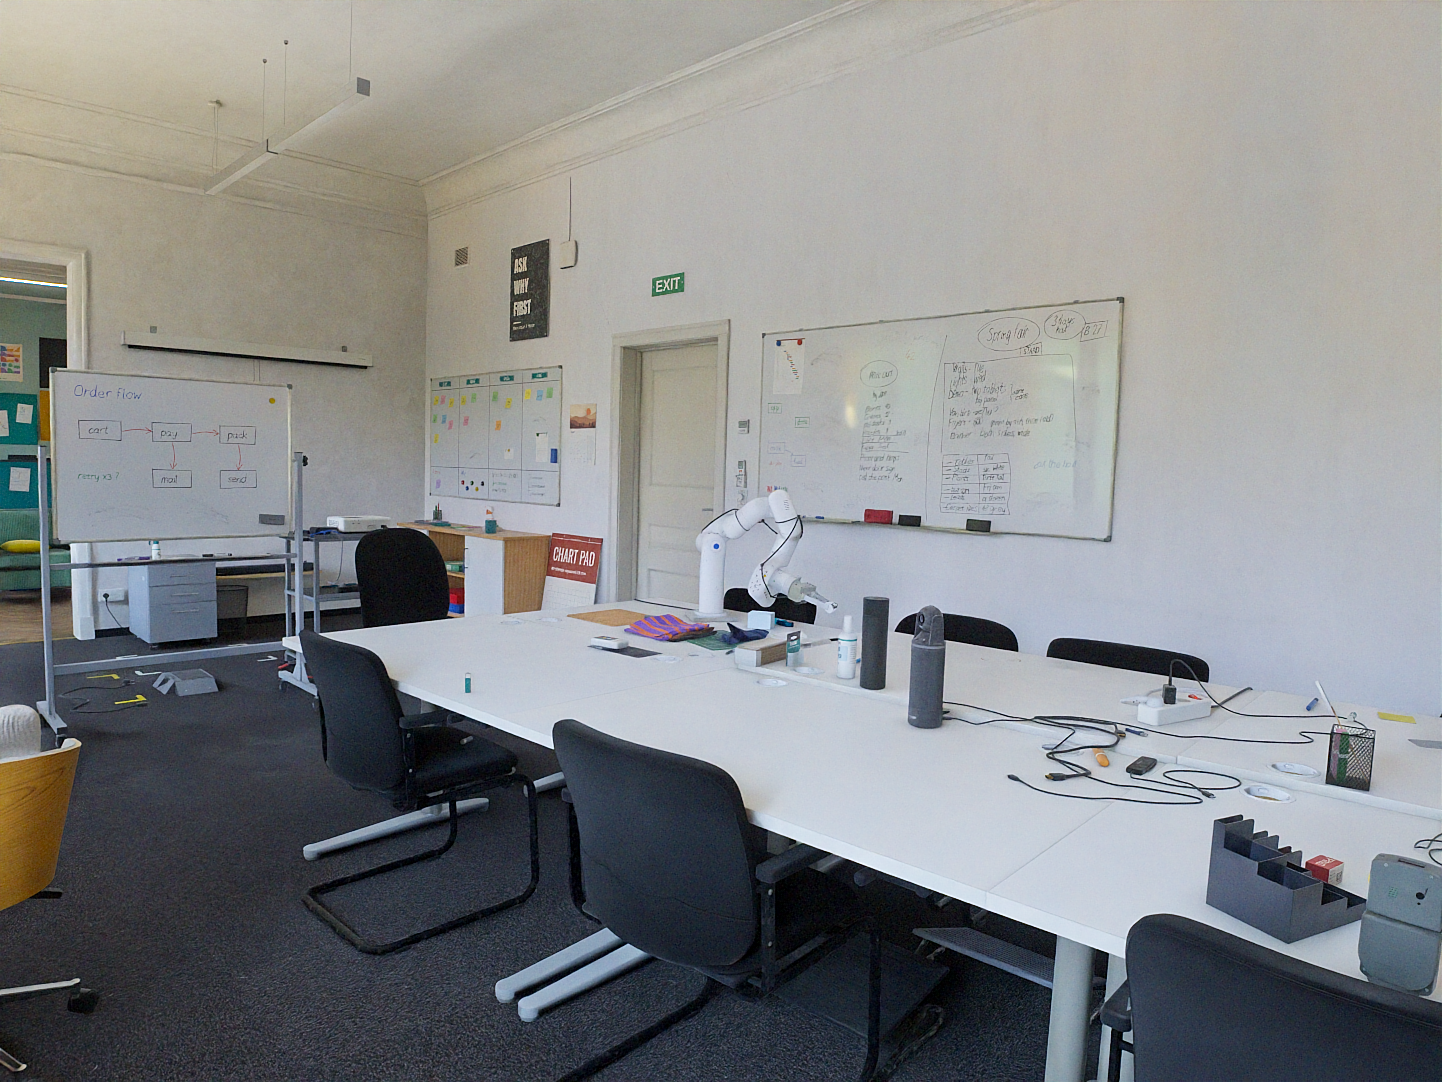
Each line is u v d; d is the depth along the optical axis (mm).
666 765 1523
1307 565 3293
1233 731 1999
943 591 4381
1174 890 1251
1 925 2393
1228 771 1754
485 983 2261
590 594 6216
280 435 4609
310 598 4987
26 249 5737
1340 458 3205
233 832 3103
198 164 6441
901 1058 1986
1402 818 1526
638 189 5823
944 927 2617
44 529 3892
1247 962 920
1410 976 963
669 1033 2084
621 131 5874
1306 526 3291
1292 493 3319
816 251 4839
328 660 2378
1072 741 1978
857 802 1590
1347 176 3144
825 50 4689
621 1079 1915
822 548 4888
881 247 4552
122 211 6129
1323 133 3189
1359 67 3096
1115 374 3746
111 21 4640
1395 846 1405
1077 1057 1660
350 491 7465
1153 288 3642
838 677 2482
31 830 1734
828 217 4775
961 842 1425
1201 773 1762
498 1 4463
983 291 4172
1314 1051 880
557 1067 1947
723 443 5344
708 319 5424
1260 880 1135
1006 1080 1938
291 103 5807
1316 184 3215
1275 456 3355
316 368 7186
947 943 2240
